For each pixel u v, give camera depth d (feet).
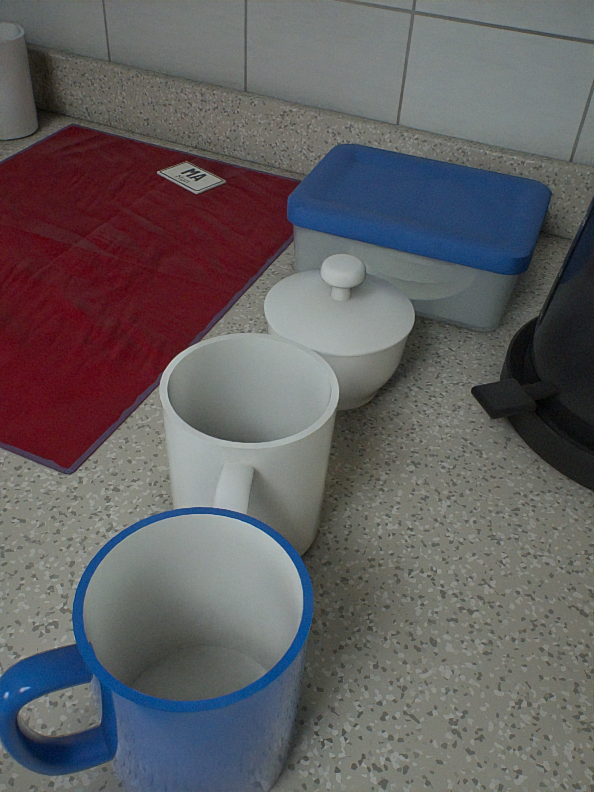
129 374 1.644
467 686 1.147
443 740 1.084
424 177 1.946
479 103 2.125
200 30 2.342
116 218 2.149
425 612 1.238
